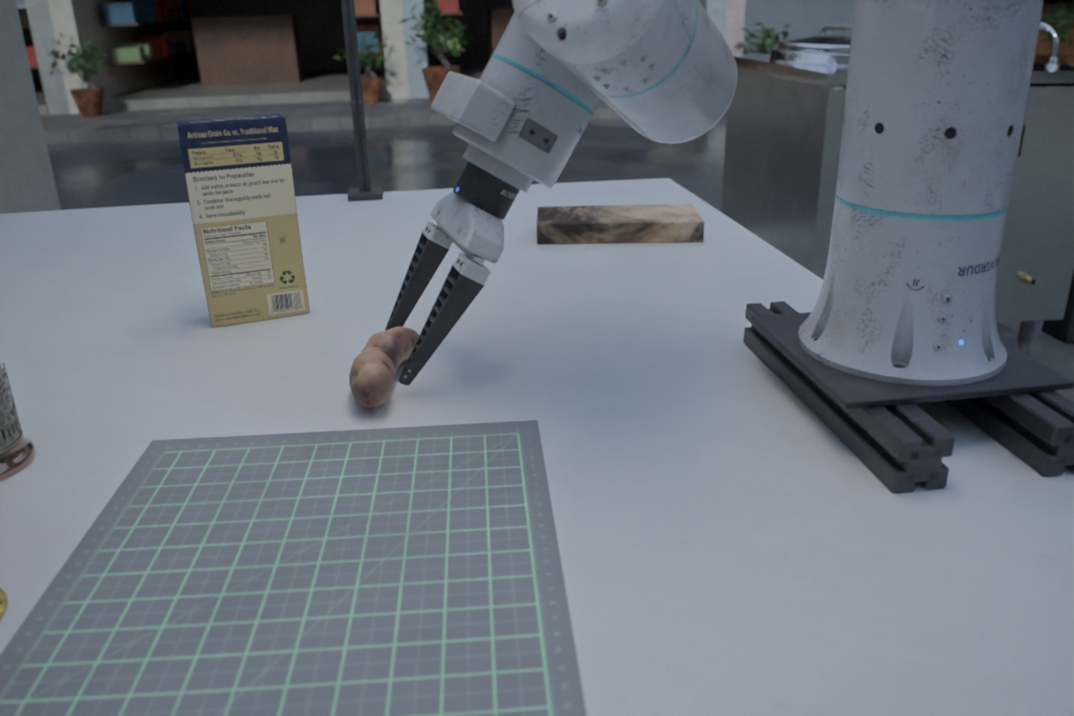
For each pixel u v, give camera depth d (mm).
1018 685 406
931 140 572
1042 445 592
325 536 533
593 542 526
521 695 406
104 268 1119
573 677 417
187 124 821
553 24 529
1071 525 530
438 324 704
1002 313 2444
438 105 720
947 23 543
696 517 550
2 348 854
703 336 846
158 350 840
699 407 699
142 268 1114
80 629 453
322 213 1391
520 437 650
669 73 590
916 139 576
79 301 991
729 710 398
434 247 785
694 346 822
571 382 750
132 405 722
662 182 1573
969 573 488
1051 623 446
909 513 548
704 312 911
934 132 569
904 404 604
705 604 470
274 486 590
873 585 481
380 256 1142
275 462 621
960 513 546
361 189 1486
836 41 2465
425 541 526
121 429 681
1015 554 504
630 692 410
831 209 2280
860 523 539
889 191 598
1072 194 2323
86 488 596
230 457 629
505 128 682
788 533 531
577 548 521
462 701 403
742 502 565
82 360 820
